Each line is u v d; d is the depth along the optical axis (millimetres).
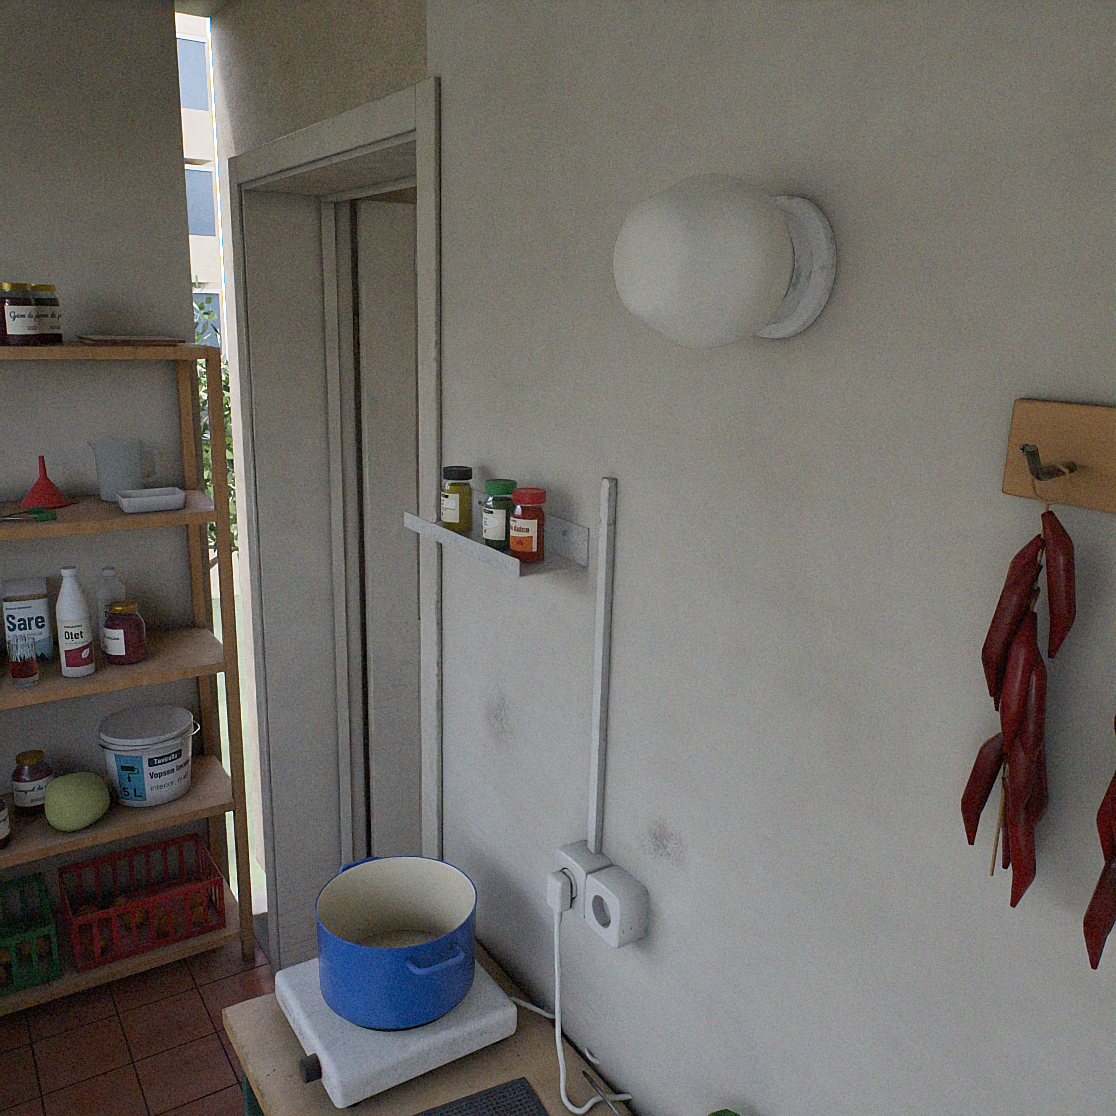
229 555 2496
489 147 1293
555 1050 1351
